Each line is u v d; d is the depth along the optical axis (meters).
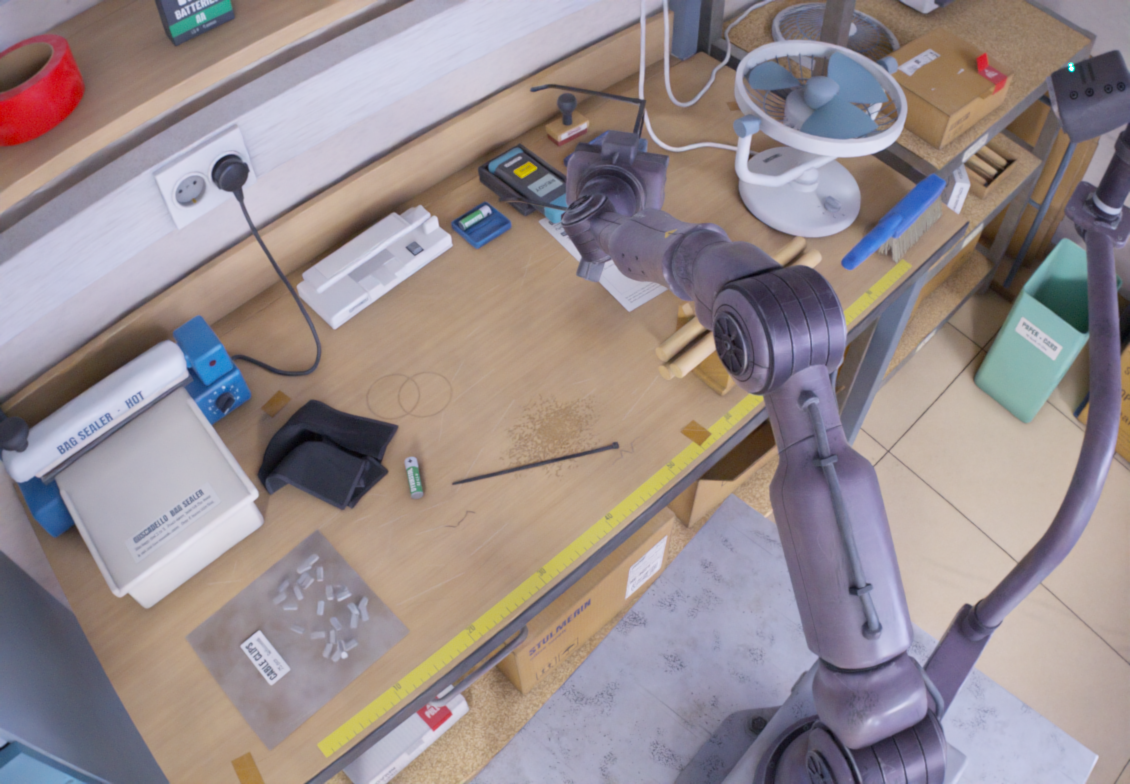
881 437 2.055
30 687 0.897
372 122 1.203
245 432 1.081
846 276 1.202
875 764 0.519
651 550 1.504
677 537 1.709
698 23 1.463
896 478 1.990
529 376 1.118
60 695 0.988
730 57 1.518
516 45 1.295
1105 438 0.561
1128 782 1.532
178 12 0.697
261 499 1.027
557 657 1.522
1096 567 1.828
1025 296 1.842
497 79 1.317
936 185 1.224
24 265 0.824
